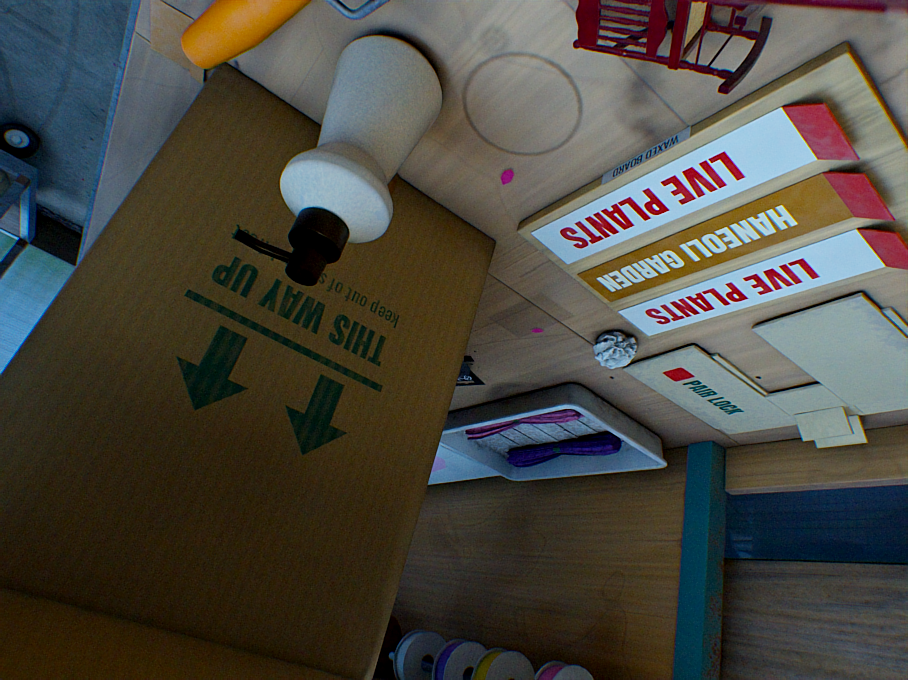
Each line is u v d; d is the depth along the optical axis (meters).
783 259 0.442
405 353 0.442
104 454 0.319
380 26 0.375
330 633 0.355
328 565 0.366
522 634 0.872
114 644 0.282
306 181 0.324
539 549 0.928
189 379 0.353
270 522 0.355
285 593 0.348
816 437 0.626
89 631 0.282
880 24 0.302
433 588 1.100
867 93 0.321
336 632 0.357
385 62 0.359
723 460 0.768
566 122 0.401
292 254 0.321
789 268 0.448
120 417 0.328
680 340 0.590
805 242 0.423
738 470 0.743
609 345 0.598
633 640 0.724
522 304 0.606
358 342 0.423
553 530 0.924
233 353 0.372
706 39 0.330
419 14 0.361
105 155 0.573
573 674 0.683
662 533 0.764
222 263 0.384
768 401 0.633
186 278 0.369
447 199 0.498
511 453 0.961
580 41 0.326
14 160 1.952
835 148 0.343
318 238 0.323
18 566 0.286
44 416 0.309
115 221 0.357
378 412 0.416
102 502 0.312
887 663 0.574
